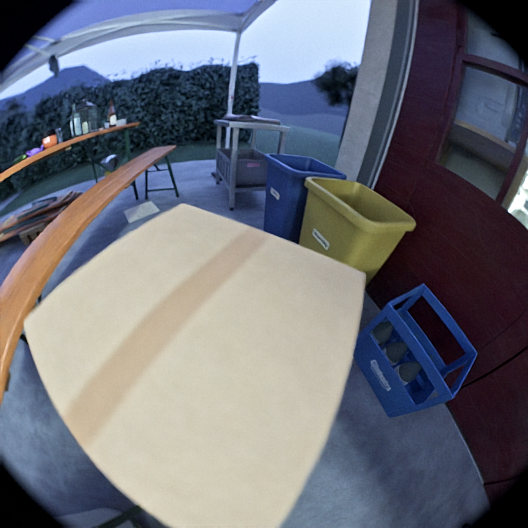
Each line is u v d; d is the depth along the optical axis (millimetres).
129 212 1400
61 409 107
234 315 270
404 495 256
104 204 598
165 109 3351
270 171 1011
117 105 2448
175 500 83
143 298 263
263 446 148
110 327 215
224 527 67
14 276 249
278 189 978
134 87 2529
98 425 117
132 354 196
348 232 589
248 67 3253
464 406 434
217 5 605
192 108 3397
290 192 883
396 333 811
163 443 131
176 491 92
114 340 204
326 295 318
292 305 295
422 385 612
